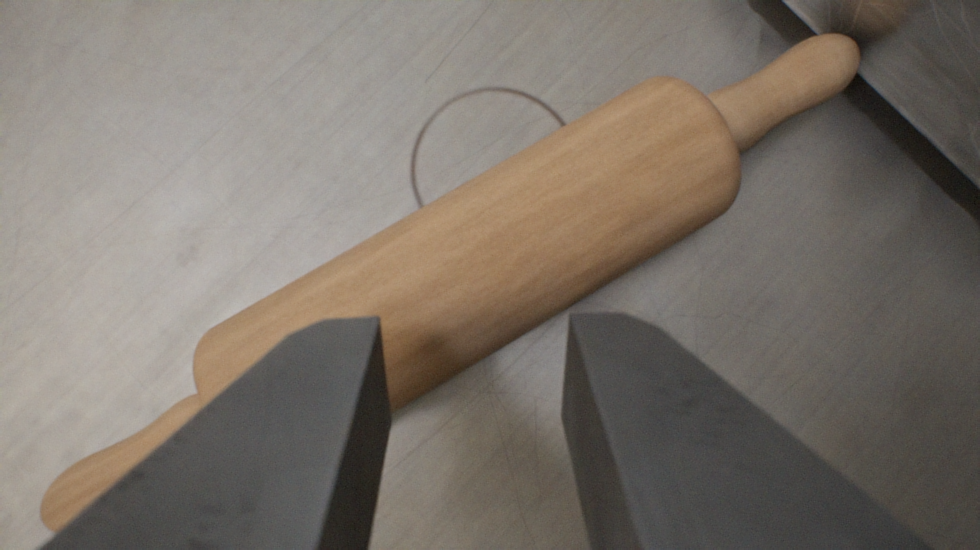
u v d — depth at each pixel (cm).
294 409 7.7
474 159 16.6
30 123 16.0
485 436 16.1
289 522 6.0
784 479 6.6
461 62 16.8
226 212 16.2
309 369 8.5
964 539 16.7
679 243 16.8
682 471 6.7
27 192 15.9
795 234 17.0
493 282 12.3
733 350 16.7
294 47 16.6
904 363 16.9
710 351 16.6
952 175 17.4
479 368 16.3
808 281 16.9
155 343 15.8
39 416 15.6
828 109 17.3
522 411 16.2
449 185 16.5
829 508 6.2
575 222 12.4
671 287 16.7
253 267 16.1
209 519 6.1
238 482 6.5
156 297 15.9
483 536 16.0
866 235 17.1
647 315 16.6
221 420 7.5
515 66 16.9
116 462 12.9
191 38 16.4
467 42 16.8
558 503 16.1
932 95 14.6
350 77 16.6
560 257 12.5
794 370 16.7
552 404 16.3
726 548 5.8
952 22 12.8
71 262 15.9
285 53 16.5
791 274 16.9
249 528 6.0
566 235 12.4
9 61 16.1
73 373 15.7
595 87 17.0
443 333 12.4
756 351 16.7
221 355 12.1
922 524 16.6
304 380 8.3
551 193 12.5
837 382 16.8
